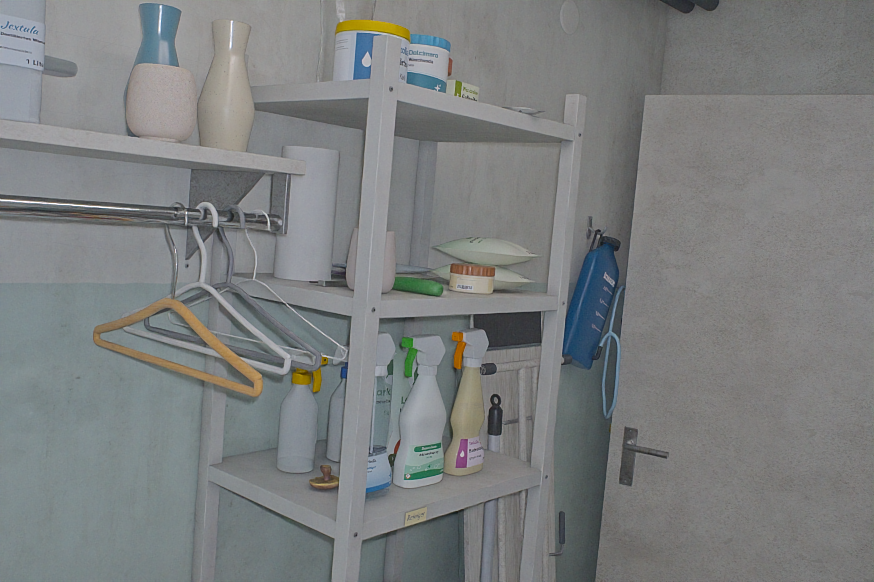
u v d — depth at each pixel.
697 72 2.562
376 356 1.375
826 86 2.319
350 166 1.719
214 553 1.537
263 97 1.398
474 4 1.944
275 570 1.696
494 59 2.020
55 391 1.318
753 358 2.280
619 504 2.485
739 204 2.289
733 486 2.315
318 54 1.625
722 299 2.318
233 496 1.597
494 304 1.470
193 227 1.210
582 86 2.314
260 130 1.546
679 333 2.381
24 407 1.285
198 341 1.276
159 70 1.124
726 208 2.307
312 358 1.479
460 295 1.451
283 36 1.559
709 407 2.343
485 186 2.051
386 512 1.343
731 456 2.316
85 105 1.301
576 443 2.512
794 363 2.226
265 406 1.628
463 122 1.442
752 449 2.287
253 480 1.443
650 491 2.436
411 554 2.005
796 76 2.371
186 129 1.155
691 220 2.356
